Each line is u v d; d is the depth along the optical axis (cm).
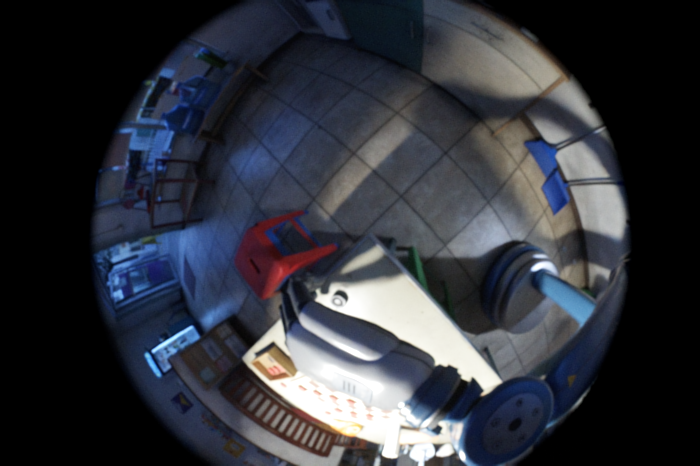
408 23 26.0
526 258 61.1
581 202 40.1
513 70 17.6
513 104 34.7
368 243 25.9
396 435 30.6
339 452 98.0
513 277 64.3
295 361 13.8
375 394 9.5
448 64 43.2
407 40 40.6
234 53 47.5
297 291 15.8
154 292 146.0
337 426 39.5
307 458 69.7
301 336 12.7
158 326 142.9
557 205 61.1
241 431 60.1
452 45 28.2
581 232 49.6
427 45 37.5
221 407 70.6
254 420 82.9
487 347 93.8
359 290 27.8
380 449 105.3
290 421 111.1
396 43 47.4
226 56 44.1
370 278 26.9
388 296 26.8
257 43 53.5
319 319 12.5
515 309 60.3
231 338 138.3
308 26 60.9
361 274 27.1
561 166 47.2
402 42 44.2
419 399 7.7
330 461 77.1
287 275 69.7
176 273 222.6
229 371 106.8
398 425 35.3
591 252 39.2
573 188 44.2
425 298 25.4
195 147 107.9
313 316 12.7
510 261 70.5
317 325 12.3
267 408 109.1
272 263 61.8
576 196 44.0
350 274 27.6
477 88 45.3
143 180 56.0
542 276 48.9
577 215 49.6
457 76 47.7
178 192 123.8
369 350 10.7
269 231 69.5
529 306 57.4
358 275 27.3
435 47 36.0
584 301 16.6
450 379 8.1
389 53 60.7
